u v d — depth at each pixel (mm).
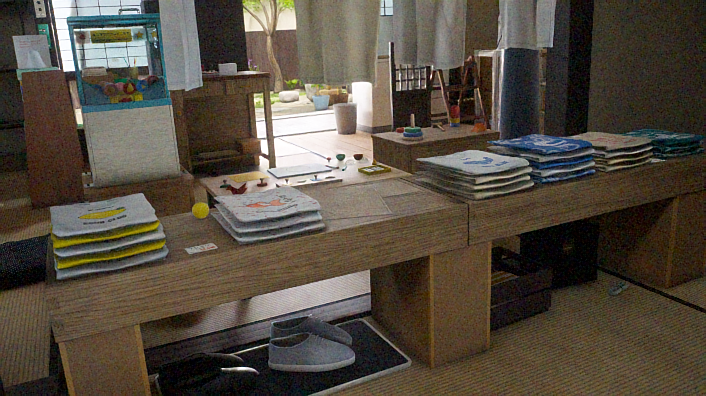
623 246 2345
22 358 1924
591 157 1898
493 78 5334
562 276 2239
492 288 1897
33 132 3655
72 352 1280
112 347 1316
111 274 1279
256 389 1672
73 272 1260
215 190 2363
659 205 2165
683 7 2522
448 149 2697
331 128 6422
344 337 1861
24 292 2455
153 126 2103
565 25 2276
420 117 4930
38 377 1807
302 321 1913
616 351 1795
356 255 1541
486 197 1720
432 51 1894
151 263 1334
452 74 6286
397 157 2694
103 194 2022
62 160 3772
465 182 1742
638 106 2532
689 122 2710
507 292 1936
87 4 5006
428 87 4880
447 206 1653
